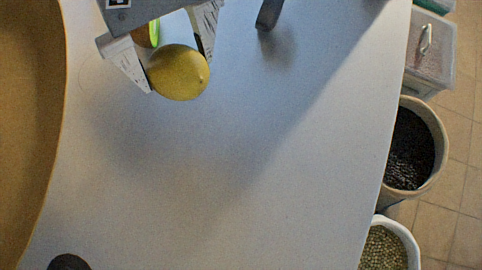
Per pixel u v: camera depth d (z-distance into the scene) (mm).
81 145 422
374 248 757
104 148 422
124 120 431
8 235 129
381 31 473
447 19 1464
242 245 400
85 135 425
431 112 781
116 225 400
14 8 154
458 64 1406
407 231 714
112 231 398
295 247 400
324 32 469
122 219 402
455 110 1350
